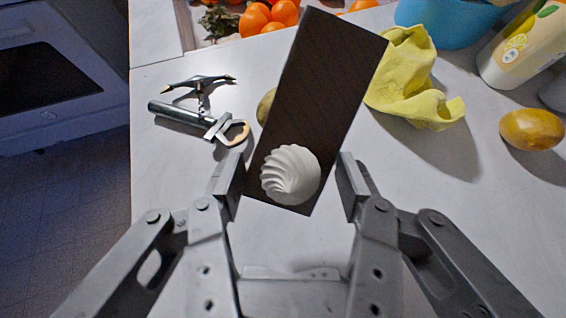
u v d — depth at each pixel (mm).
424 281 72
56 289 949
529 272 180
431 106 205
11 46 732
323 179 124
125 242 68
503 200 209
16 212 1116
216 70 304
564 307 169
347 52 106
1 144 1059
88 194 1156
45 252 1021
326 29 104
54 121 1048
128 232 71
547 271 180
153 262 81
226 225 92
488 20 270
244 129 240
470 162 229
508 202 208
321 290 55
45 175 1214
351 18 359
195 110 270
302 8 602
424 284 72
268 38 337
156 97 281
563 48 215
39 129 1045
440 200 210
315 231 199
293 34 341
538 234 194
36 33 725
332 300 53
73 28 758
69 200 1142
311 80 109
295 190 98
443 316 65
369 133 249
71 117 1063
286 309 52
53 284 958
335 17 102
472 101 269
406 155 235
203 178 226
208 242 62
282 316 51
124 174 1209
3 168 1240
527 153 233
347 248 191
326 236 196
